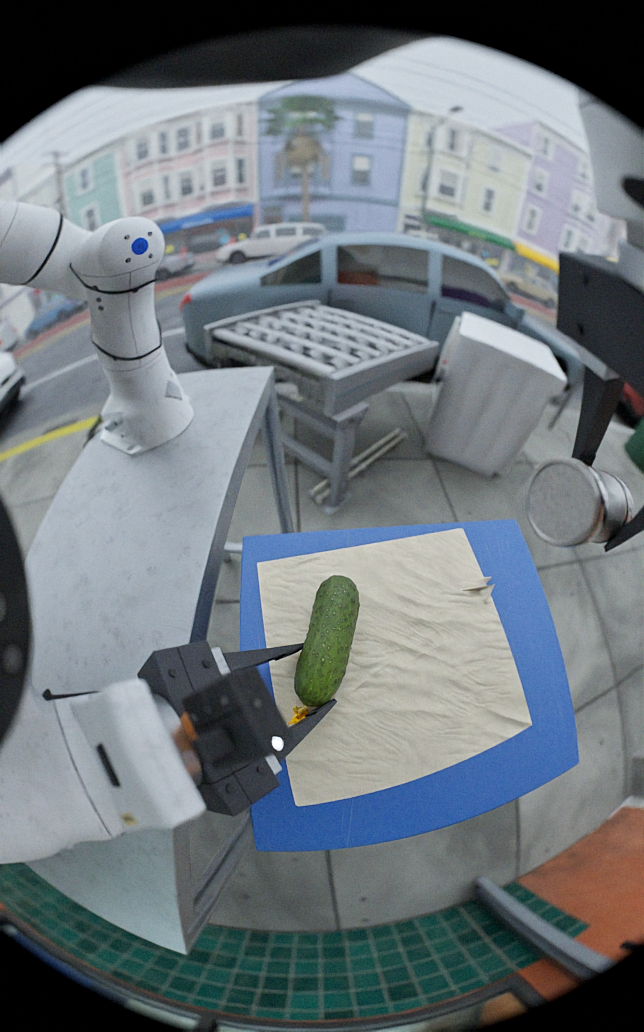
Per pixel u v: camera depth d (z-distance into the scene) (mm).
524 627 319
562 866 455
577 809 701
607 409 108
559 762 219
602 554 1536
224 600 1333
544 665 291
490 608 332
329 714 269
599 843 448
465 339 1181
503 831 732
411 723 264
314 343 1134
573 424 2409
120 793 70
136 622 295
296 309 1558
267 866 682
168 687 147
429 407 2213
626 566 1488
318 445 1895
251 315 1370
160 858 147
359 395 1129
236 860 313
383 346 1193
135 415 390
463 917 404
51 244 104
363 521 1592
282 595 336
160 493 396
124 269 180
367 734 258
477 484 1782
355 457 1846
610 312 56
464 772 231
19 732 60
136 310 262
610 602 1343
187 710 117
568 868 416
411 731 259
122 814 68
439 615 328
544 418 2363
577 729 965
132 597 311
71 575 318
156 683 153
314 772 235
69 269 164
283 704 272
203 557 345
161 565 336
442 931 350
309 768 237
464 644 309
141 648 280
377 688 284
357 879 658
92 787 68
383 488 1719
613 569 1473
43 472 1787
